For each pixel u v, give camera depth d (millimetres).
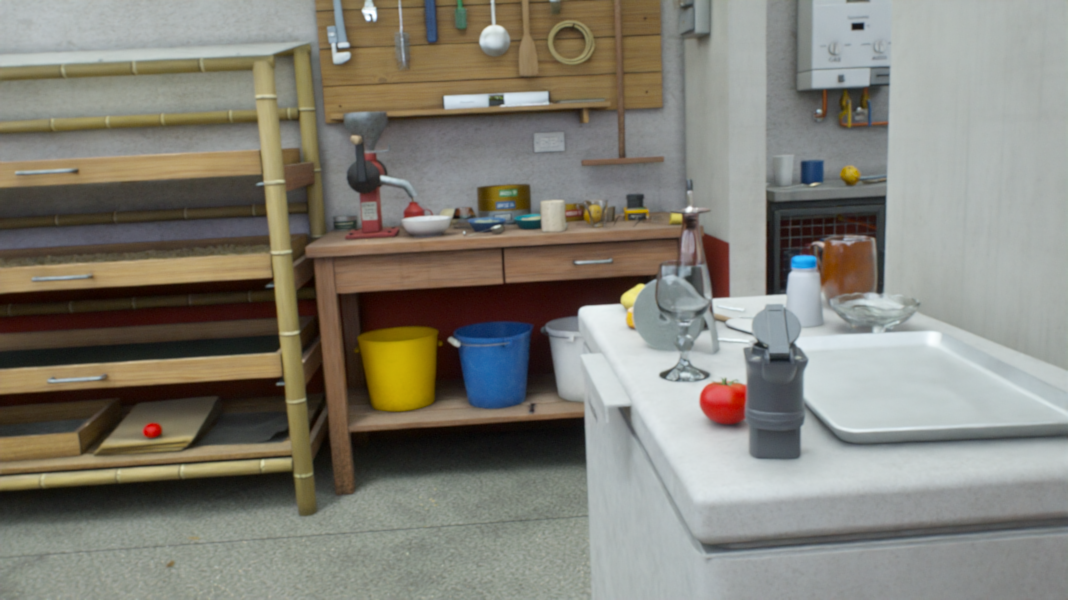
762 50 2775
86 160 2638
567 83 3320
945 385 1060
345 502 2936
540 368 3536
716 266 3053
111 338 3337
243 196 3341
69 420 3233
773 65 3378
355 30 3237
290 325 2724
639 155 3408
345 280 2868
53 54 3042
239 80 3264
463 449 3384
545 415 3000
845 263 1492
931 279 1604
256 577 2451
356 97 3280
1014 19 1316
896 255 1734
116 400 3232
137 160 2647
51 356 3190
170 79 3247
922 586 815
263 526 2780
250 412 3199
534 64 3264
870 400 1017
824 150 3450
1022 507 807
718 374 1158
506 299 3476
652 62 3326
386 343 3026
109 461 2822
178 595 2371
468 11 3250
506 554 2516
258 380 3472
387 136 3334
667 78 3362
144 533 2770
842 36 3217
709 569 807
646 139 3398
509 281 2902
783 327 837
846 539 815
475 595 2298
